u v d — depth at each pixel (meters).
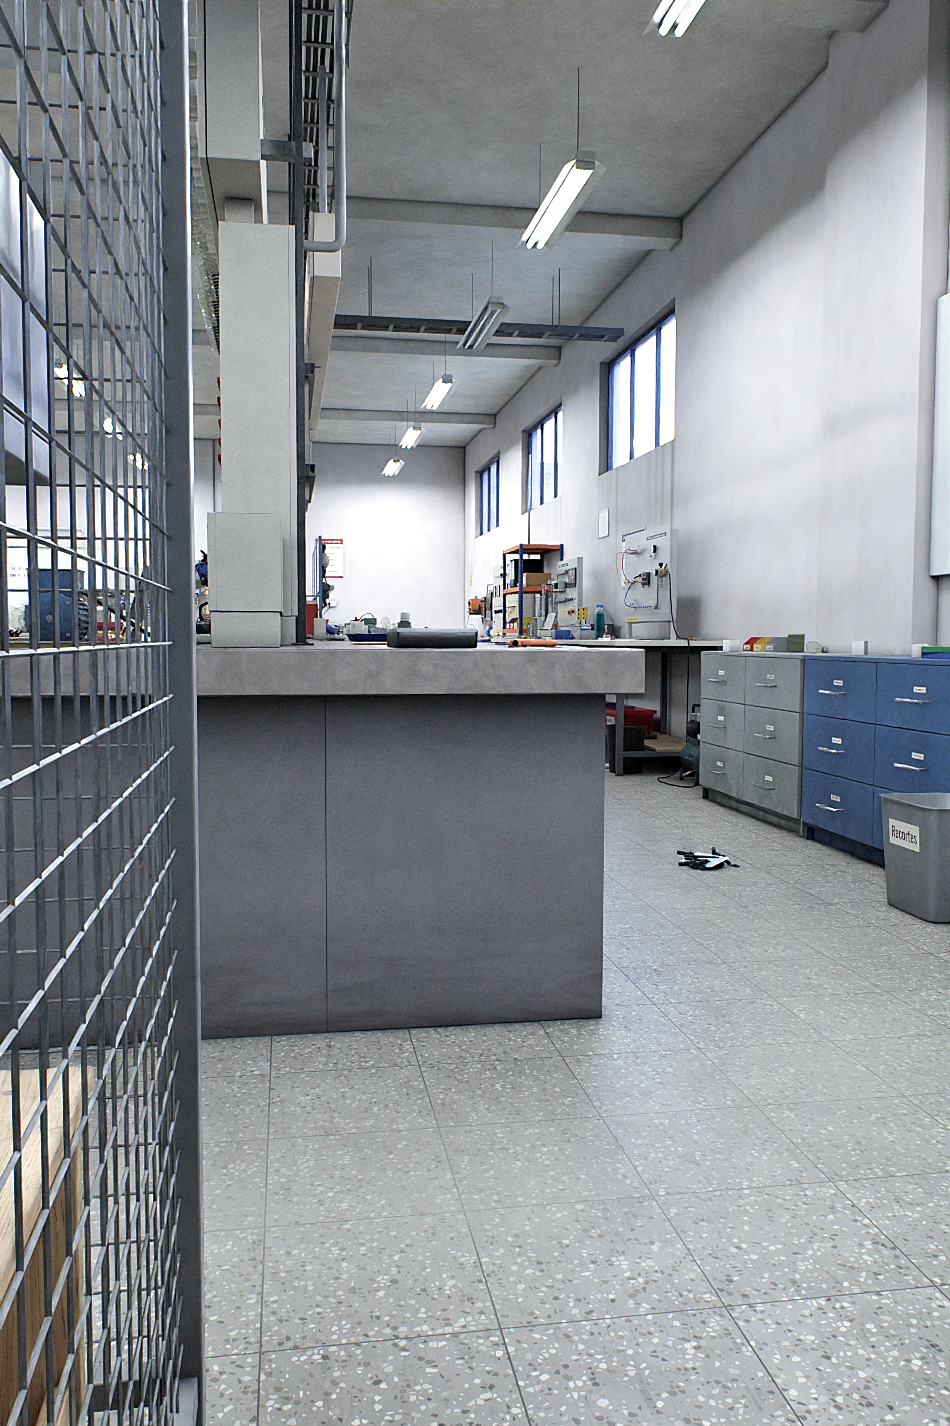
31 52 1.076
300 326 3.061
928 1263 1.599
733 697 5.682
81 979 0.604
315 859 2.489
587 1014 2.615
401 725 2.501
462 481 17.676
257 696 2.446
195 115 3.196
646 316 8.785
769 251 6.554
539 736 2.553
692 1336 1.431
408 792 2.513
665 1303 1.502
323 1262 1.597
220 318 3.026
